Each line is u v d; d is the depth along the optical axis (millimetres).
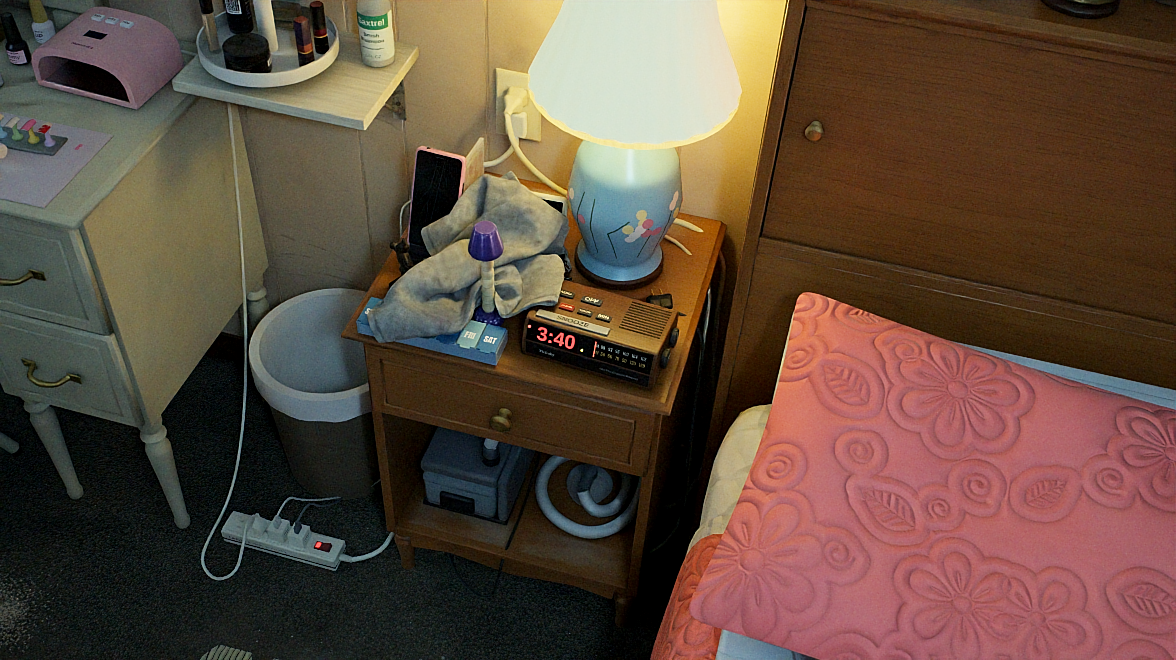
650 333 1518
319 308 2091
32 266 1618
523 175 1839
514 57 1693
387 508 1899
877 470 1269
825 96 1343
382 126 1848
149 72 1691
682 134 1400
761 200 1458
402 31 1715
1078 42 1200
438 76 1753
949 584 1205
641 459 1613
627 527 1956
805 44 1306
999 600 1191
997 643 1171
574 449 1637
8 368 1812
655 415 1568
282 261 2130
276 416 2010
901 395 1309
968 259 1444
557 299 1534
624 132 1388
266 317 2032
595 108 1389
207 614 1953
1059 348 1493
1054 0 1220
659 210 1559
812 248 1491
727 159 1715
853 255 1488
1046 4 1227
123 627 1928
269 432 2237
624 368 1509
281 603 1975
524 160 1729
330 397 1907
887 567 1215
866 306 1531
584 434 1608
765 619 1217
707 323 1774
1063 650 1160
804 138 1389
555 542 1927
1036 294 1453
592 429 1597
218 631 1932
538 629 1965
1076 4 1211
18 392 1853
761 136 1672
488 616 1978
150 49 1695
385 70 1670
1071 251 1397
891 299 1512
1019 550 1219
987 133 1320
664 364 1512
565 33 1397
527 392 1581
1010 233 1402
